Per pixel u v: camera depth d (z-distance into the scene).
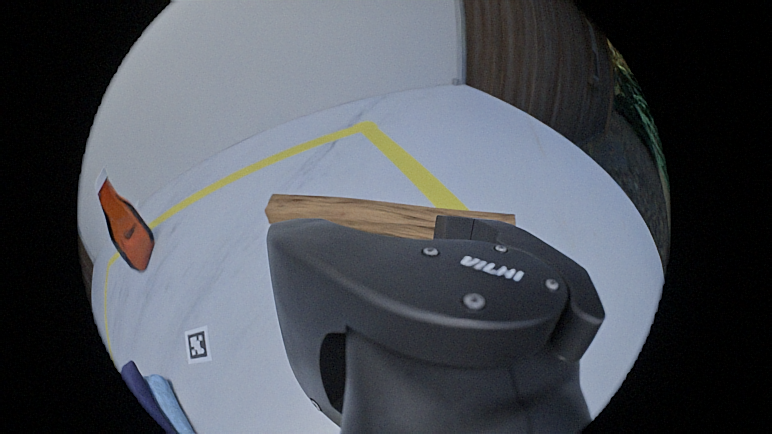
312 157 0.357
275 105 0.443
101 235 0.277
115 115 0.171
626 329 0.095
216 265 0.230
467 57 0.696
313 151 0.369
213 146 0.426
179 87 0.288
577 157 0.315
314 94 0.468
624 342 0.084
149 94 0.239
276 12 0.291
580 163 0.302
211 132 0.403
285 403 0.132
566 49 0.779
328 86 0.469
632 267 0.145
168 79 0.255
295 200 0.251
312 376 0.067
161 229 0.289
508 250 0.061
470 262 0.053
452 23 0.445
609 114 1.846
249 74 0.366
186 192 0.352
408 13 0.396
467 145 0.343
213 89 0.344
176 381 0.122
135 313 0.171
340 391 0.070
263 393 0.136
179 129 0.350
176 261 0.238
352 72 0.468
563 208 0.236
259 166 0.362
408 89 0.556
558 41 0.719
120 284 0.203
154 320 0.172
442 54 0.512
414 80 0.543
